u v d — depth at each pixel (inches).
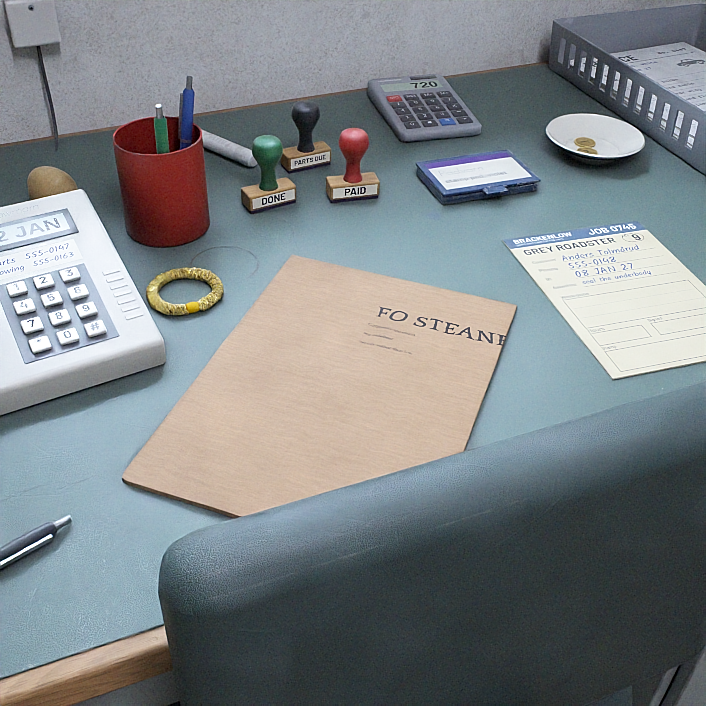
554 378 26.79
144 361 26.30
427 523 15.63
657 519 18.55
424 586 16.51
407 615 16.92
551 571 18.11
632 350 27.82
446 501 15.81
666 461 17.36
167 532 21.85
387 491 15.79
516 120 41.27
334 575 15.21
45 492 22.77
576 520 17.23
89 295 27.01
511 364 27.26
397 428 24.70
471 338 27.96
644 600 20.85
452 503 15.82
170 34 38.82
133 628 19.71
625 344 28.05
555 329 28.71
